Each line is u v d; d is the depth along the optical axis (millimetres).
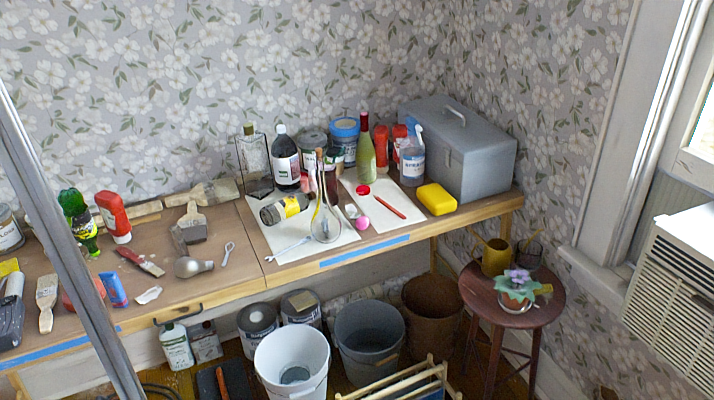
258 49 1679
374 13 1778
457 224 1617
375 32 1816
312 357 2015
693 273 1061
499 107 1762
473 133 1641
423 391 1705
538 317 1494
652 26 1145
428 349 2012
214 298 1374
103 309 751
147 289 1378
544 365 1888
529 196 1736
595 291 1535
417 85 2003
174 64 1598
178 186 1813
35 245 1563
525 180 1733
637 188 1332
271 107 1802
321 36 1743
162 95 1631
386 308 2042
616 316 1505
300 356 2030
